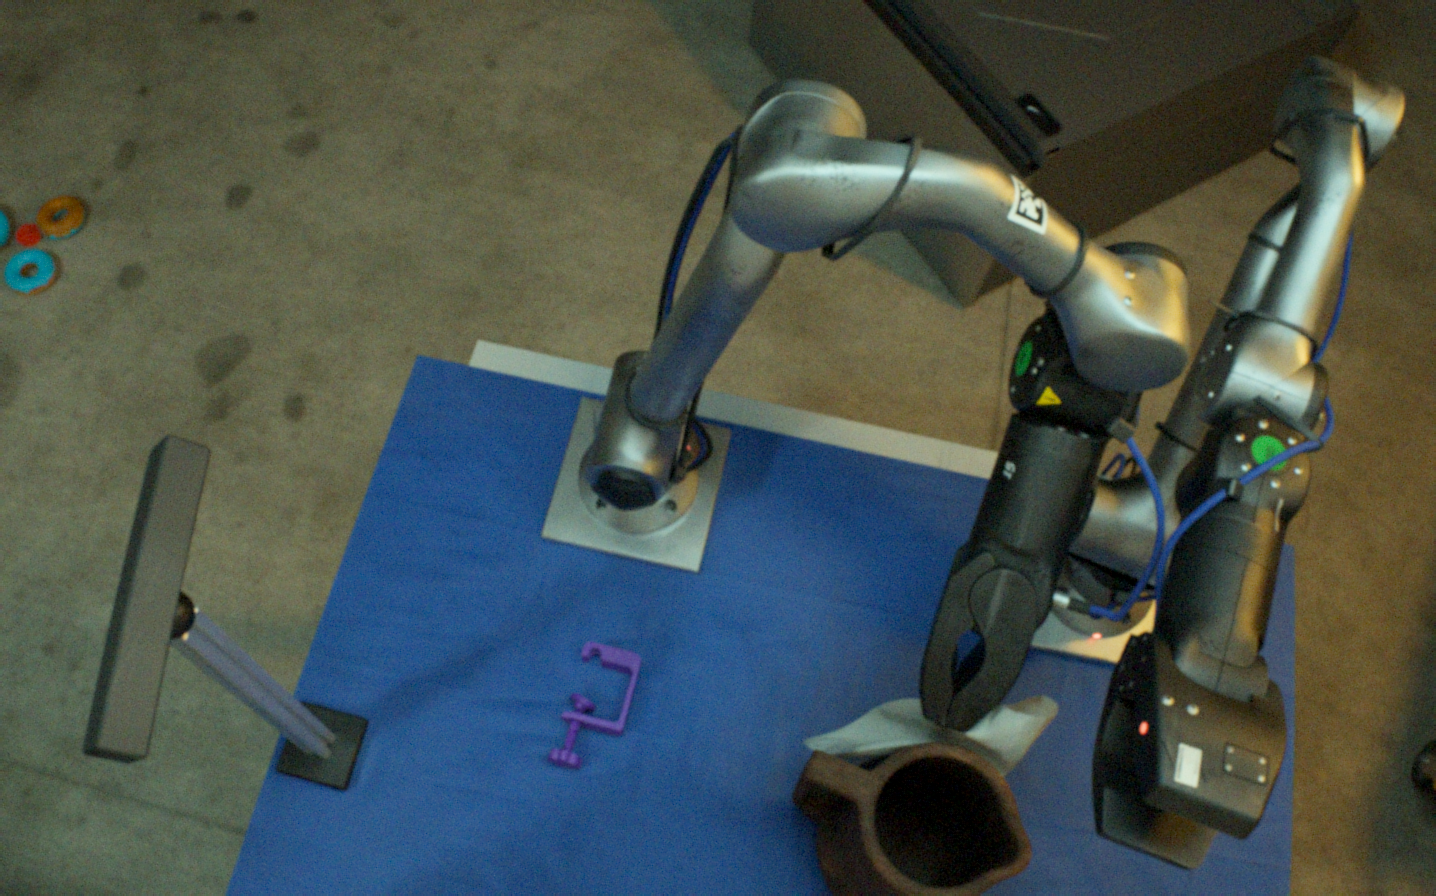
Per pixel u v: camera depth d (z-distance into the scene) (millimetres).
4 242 2031
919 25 1850
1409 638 1826
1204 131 1992
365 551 984
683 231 756
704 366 779
